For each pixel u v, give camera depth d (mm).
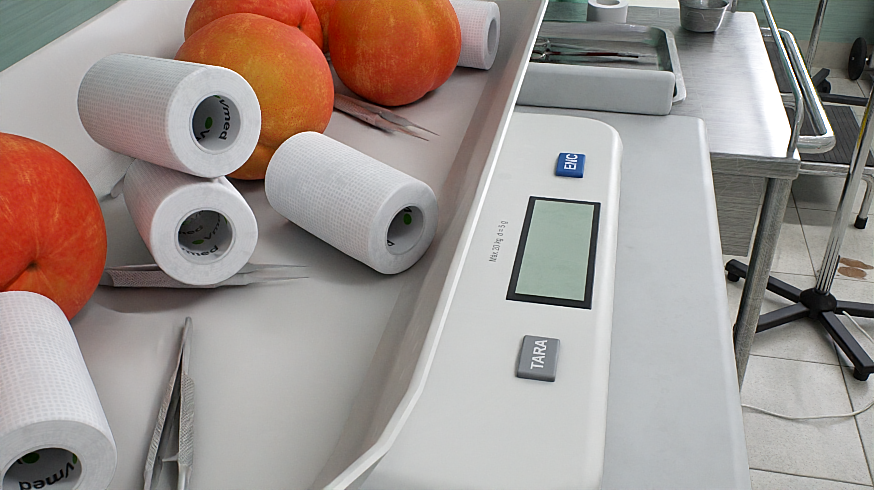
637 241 540
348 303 373
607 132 557
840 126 2384
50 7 690
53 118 441
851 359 1794
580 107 705
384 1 504
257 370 337
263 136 423
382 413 273
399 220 398
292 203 398
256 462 297
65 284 330
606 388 363
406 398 226
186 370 332
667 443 396
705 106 919
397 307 369
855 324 1899
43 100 438
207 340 352
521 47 487
